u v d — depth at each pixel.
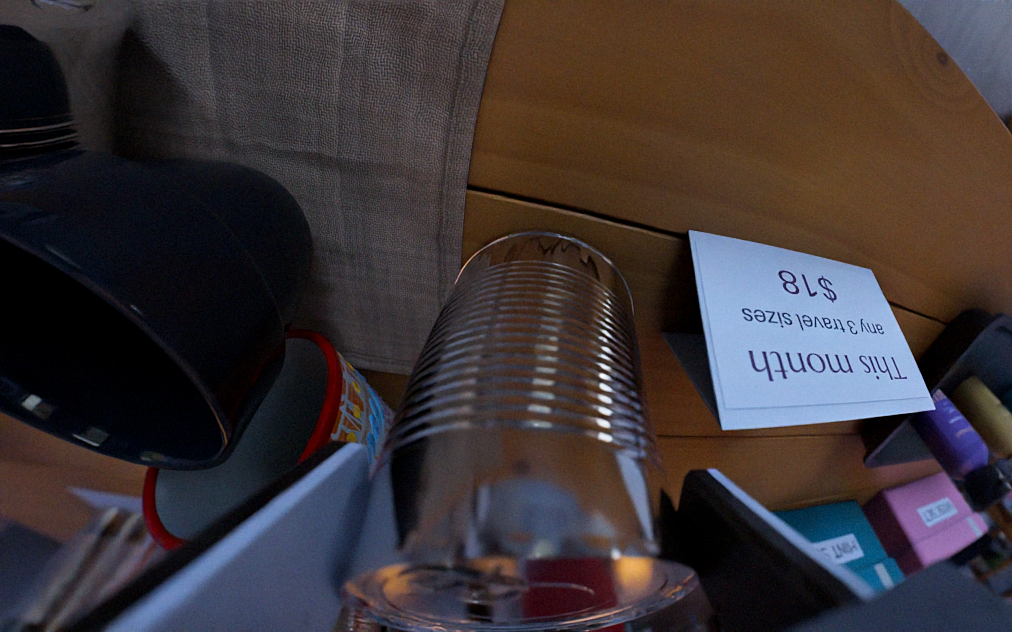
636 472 0.065
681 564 0.058
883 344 0.147
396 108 0.065
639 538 0.053
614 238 0.124
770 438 0.254
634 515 0.056
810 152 0.128
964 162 0.153
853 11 0.094
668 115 0.103
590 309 0.093
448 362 0.060
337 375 0.074
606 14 0.076
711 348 0.107
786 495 0.341
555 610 0.066
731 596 0.060
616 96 0.093
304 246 0.063
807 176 0.134
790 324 0.128
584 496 0.051
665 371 0.176
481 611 0.055
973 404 0.294
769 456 0.272
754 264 0.138
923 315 0.228
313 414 0.096
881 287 0.192
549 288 0.088
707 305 0.115
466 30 0.062
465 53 0.066
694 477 0.083
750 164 0.124
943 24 0.719
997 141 0.150
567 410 0.062
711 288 0.120
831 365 0.125
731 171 0.123
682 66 0.094
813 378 0.118
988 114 0.138
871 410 0.123
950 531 0.429
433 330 0.076
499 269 0.088
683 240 0.136
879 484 0.439
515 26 0.068
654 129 0.104
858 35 0.101
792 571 0.050
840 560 0.344
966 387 0.305
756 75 0.103
